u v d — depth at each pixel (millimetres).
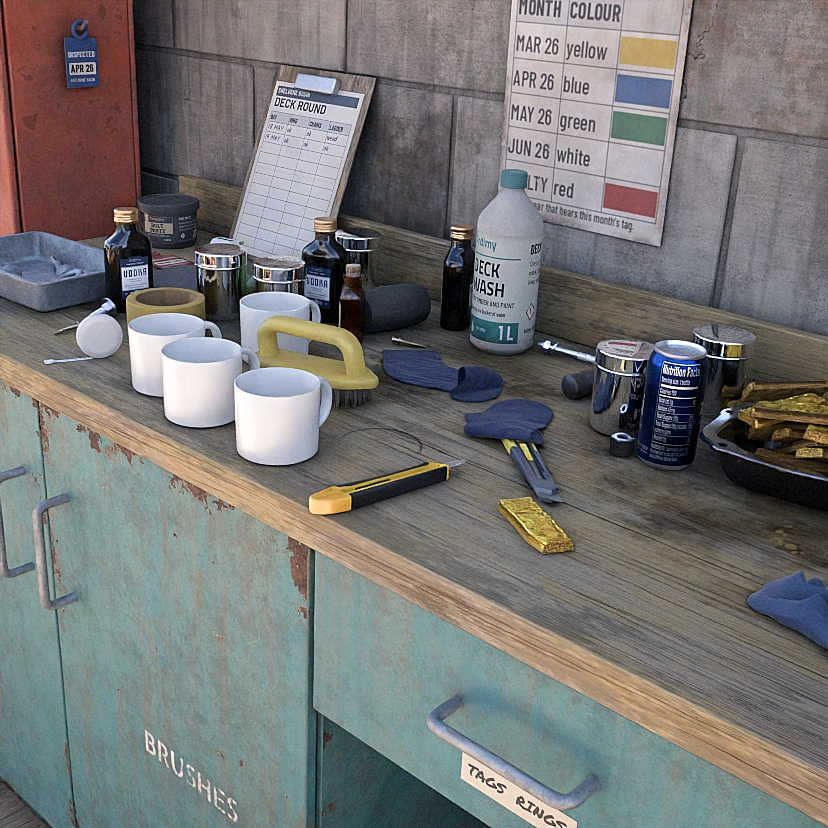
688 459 1109
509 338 1405
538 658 846
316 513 988
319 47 1750
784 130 1271
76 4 1835
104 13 1876
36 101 1832
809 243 1283
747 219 1328
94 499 1298
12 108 1809
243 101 1906
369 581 983
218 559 1145
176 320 1279
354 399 1223
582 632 832
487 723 922
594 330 1454
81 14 1846
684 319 1358
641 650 813
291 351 1290
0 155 1842
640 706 788
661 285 1432
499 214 1359
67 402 1259
